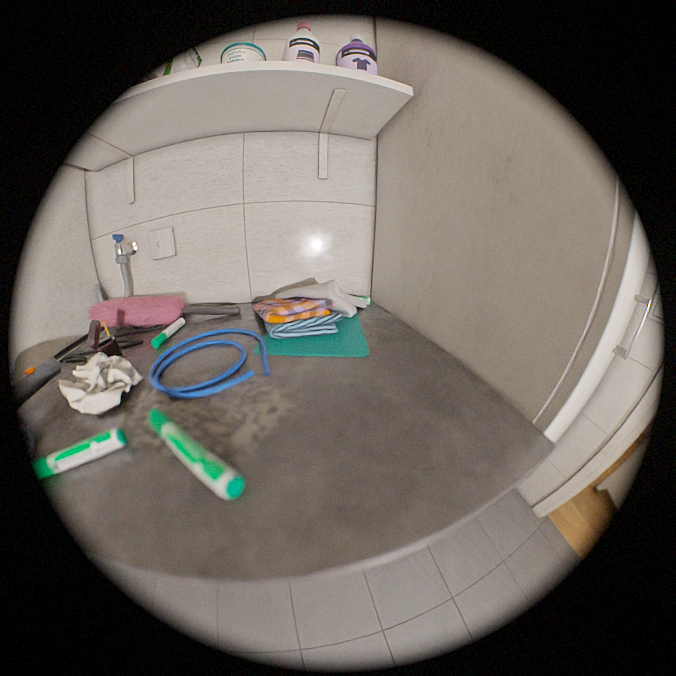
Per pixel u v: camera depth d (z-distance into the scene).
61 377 0.178
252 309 0.509
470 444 0.148
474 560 0.456
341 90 0.221
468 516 0.092
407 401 0.206
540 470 0.588
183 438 0.127
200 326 0.399
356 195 0.505
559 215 0.112
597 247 0.085
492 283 0.224
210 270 0.506
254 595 0.381
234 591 0.377
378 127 0.352
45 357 0.200
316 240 0.545
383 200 0.478
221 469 0.110
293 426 0.174
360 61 0.194
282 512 0.103
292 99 0.245
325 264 0.585
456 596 0.345
